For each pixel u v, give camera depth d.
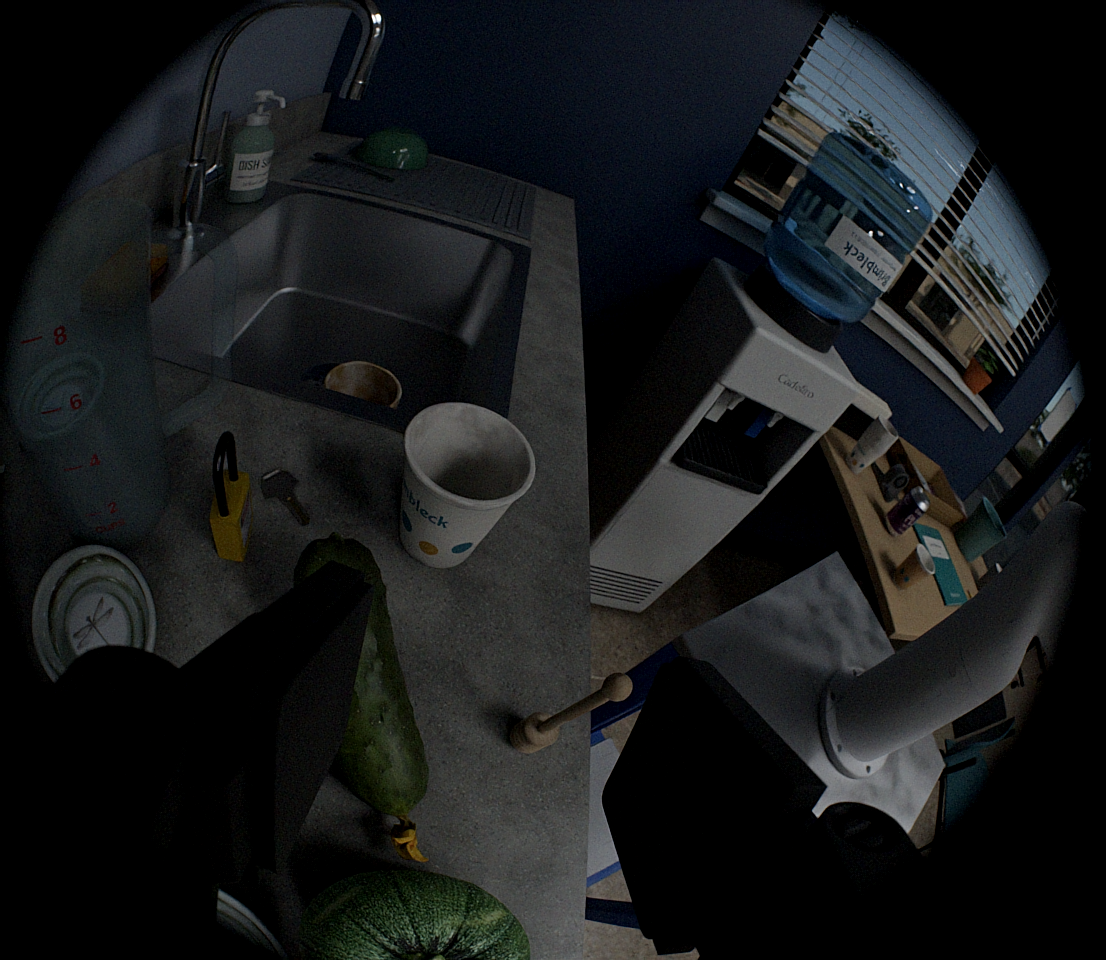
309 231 0.648
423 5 0.641
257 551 0.276
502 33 0.704
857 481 1.032
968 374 1.161
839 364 0.885
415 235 0.665
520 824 0.228
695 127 0.837
